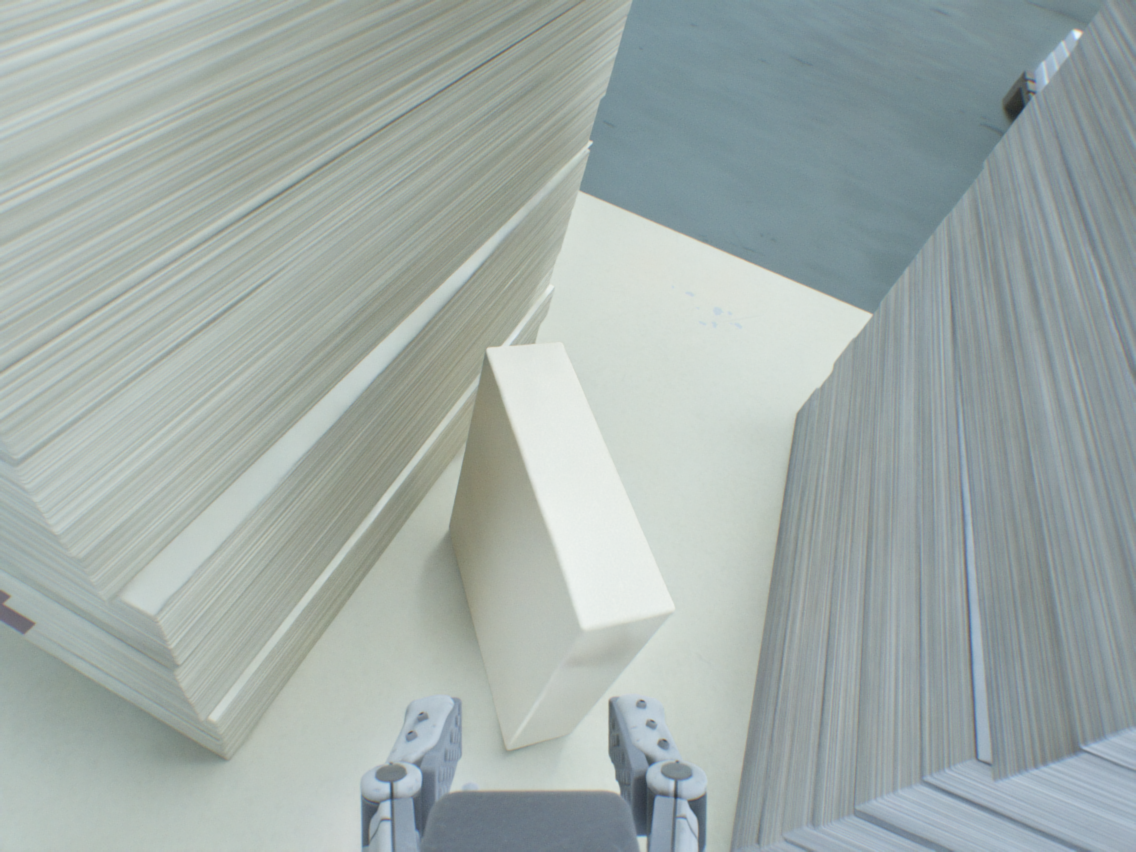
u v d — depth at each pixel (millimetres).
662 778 140
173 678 264
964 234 413
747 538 519
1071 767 209
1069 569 230
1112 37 332
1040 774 217
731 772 415
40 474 167
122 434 186
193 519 244
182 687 270
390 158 238
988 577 272
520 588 333
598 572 280
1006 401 306
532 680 332
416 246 289
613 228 715
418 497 468
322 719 386
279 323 227
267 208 194
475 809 78
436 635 427
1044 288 307
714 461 557
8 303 138
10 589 284
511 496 329
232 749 360
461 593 447
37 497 170
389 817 129
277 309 222
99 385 171
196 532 242
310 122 192
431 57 229
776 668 428
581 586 275
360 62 198
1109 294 266
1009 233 356
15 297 139
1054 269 305
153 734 365
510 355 341
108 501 194
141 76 129
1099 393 248
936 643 281
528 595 323
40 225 136
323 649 408
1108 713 196
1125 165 287
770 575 504
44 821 334
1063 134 345
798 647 412
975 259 387
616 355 606
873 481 399
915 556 322
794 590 453
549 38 306
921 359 403
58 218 139
